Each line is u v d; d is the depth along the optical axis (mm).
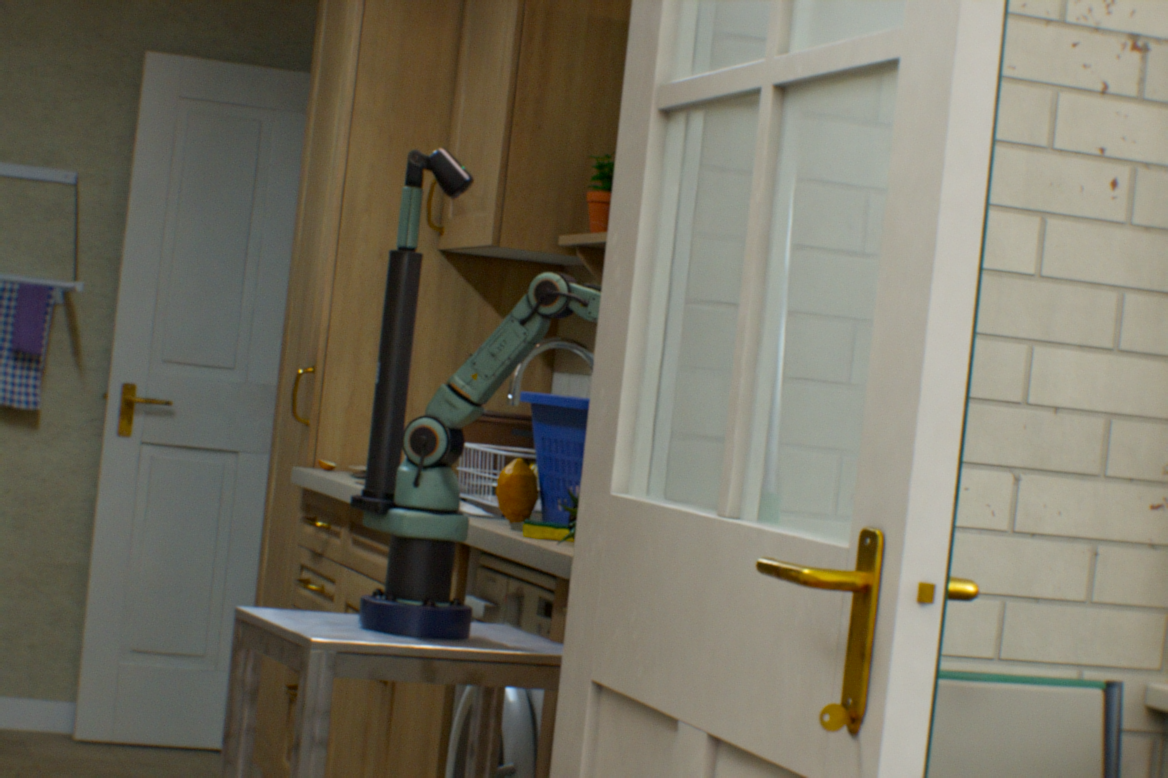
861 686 2130
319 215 6483
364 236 6337
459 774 4738
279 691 6356
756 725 2356
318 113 6636
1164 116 3132
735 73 2603
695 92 2713
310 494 6233
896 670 2098
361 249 6335
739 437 2504
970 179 2104
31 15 7614
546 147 5943
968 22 2100
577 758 2840
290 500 6464
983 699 3021
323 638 3784
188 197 7620
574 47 5955
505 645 3969
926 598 2097
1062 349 3101
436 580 3991
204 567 7670
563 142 5954
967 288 2106
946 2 2121
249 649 4097
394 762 5196
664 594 2628
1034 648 3102
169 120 7590
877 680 2116
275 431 6737
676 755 2546
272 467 6727
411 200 4092
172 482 7632
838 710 2145
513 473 4751
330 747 5762
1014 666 3095
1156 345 3138
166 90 7584
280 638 3901
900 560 2099
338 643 3780
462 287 6411
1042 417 3096
